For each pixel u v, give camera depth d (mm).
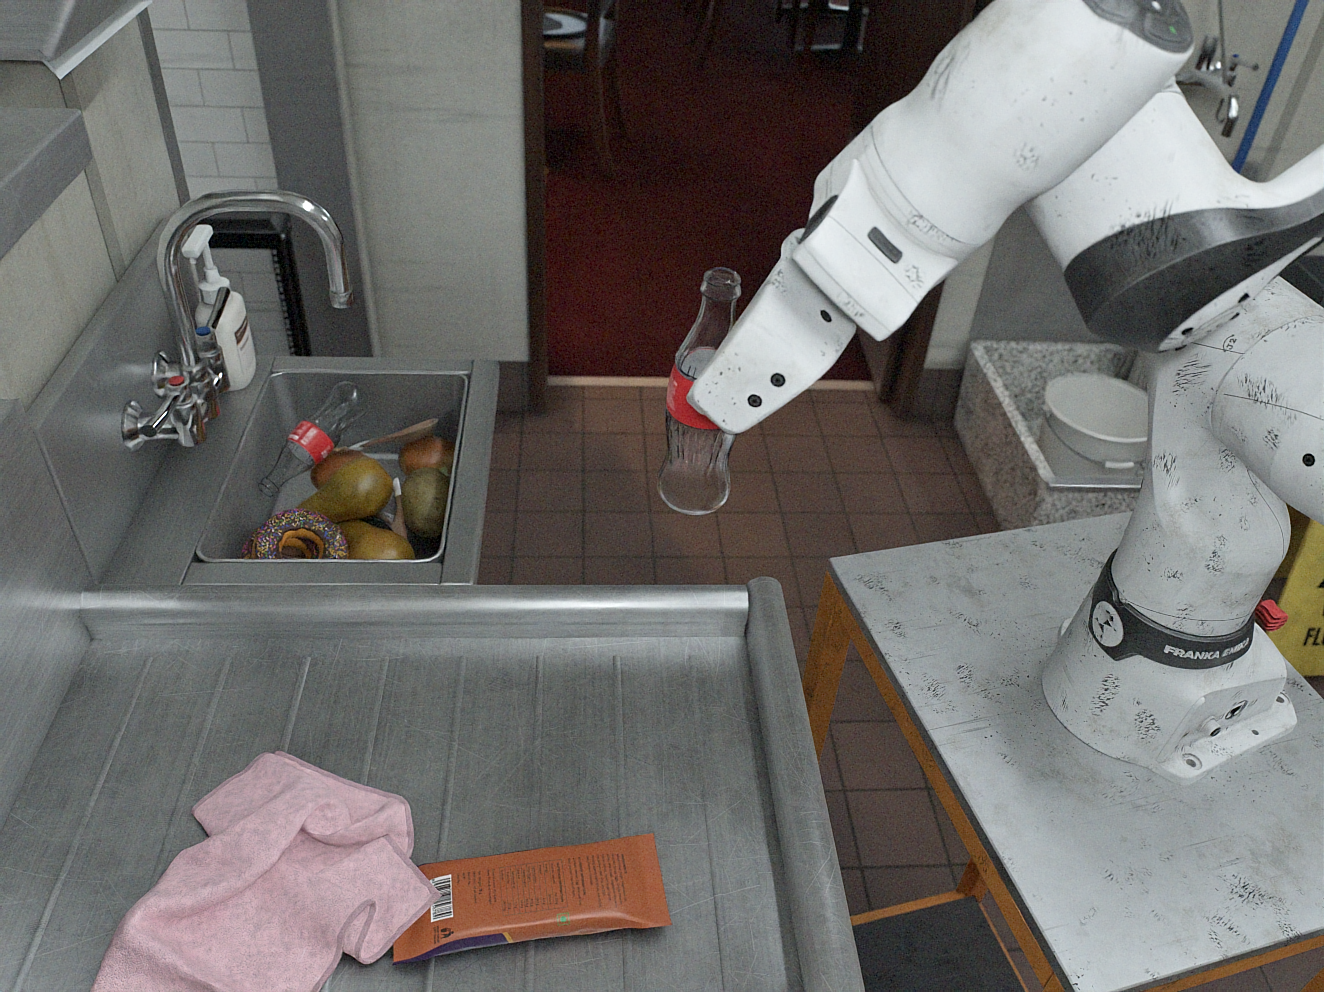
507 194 2400
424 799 840
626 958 746
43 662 861
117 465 1071
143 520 1104
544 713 914
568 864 773
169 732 874
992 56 473
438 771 861
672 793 858
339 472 1238
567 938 757
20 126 635
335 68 2103
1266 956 775
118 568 1047
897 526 2511
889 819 1878
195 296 1290
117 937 707
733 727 914
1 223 572
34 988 703
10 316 901
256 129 2267
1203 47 2155
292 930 743
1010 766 866
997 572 1050
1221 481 766
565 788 856
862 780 1941
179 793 828
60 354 992
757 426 2797
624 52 5253
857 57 5424
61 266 991
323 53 2080
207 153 2293
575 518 2466
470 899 748
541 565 2336
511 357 2678
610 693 935
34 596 846
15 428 815
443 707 912
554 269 3415
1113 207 523
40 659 856
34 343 943
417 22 2149
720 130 4479
